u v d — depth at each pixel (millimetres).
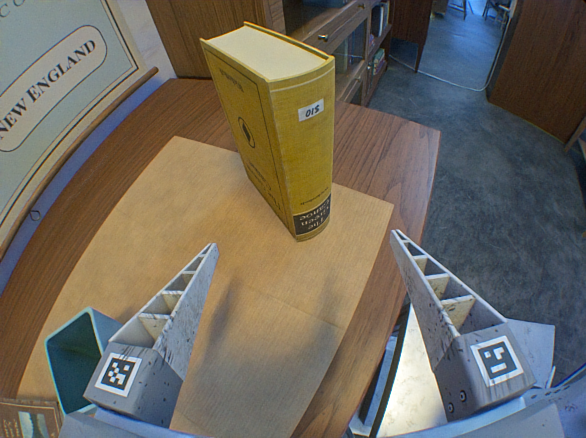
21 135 280
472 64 1989
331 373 224
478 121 1534
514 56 1192
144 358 63
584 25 546
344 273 270
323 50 612
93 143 455
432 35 2377
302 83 128
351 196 316
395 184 323
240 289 274
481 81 1816
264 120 162
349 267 272
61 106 335
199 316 100
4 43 172
